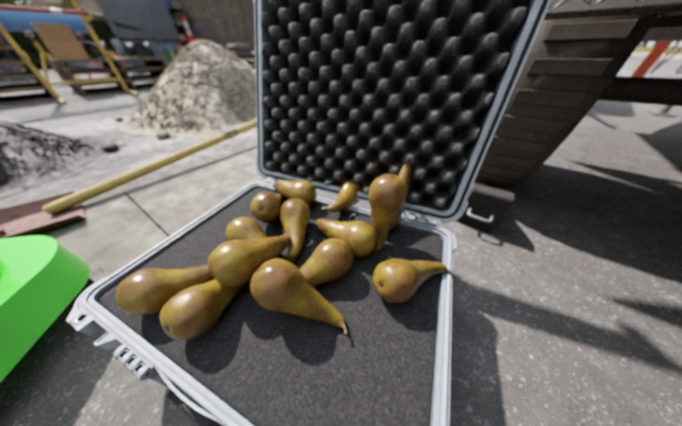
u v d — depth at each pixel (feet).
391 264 0.855
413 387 0.699
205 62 4.821
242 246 0.828
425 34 1.090
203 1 18.489
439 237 1.254
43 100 8.055
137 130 4.662
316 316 0.809
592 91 1.416
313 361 0.761
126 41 13.732
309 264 0.934
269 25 1.353
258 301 0.728
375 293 0.971
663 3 0.893
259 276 0.720
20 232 1.897
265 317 0.889
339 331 0.841
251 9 15.944
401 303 0.932
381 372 0.733
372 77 1.202
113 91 9.489
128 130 4.728
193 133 4.455
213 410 0.637
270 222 1.269
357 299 0.949
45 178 2.956
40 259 1.185
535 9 0.860
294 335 0.831
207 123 4.556
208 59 4.903
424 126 1.186
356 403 0.669
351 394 0.687
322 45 1.236
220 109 4.677
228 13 17.511
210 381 0.718
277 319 0.882
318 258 0.926
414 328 0.847
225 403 0.663
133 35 13.780
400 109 1.206
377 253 1.162
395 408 0.659
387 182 0.948
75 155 3.402
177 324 0.701
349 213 1.450
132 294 0.783
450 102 1.067
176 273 0.904
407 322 0.866
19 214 2.243
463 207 1.215
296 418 0.644
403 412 0.651
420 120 1.231
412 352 0.780
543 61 1.469
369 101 1.222
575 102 1.468
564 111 1.534
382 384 0.707
